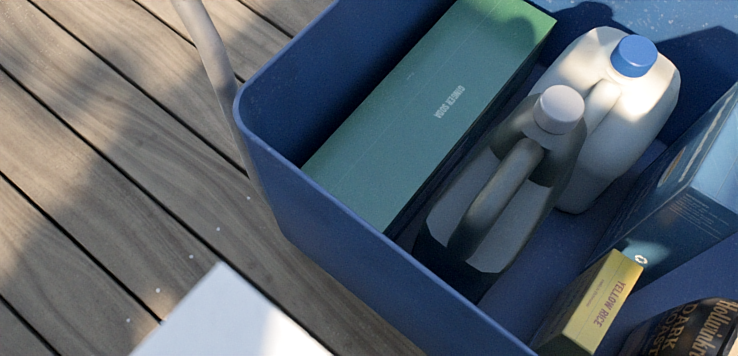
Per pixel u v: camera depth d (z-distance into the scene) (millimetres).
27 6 1334
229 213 1148
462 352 641
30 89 1248
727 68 766
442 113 773
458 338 608
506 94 868
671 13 764
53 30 1309
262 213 1150
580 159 746
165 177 1175
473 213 579
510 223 642
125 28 1318
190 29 583
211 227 1135
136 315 1064
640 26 805
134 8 1341
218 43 603
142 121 1224
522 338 791
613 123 715
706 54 772
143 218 1139
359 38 730
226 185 1171
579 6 846
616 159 723
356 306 1082
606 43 729
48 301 1069
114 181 1168
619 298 647
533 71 965
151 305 1073
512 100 941
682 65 805
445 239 640
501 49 817
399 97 782
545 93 596
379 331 1065
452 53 812
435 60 807
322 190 549
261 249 1121
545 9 887
